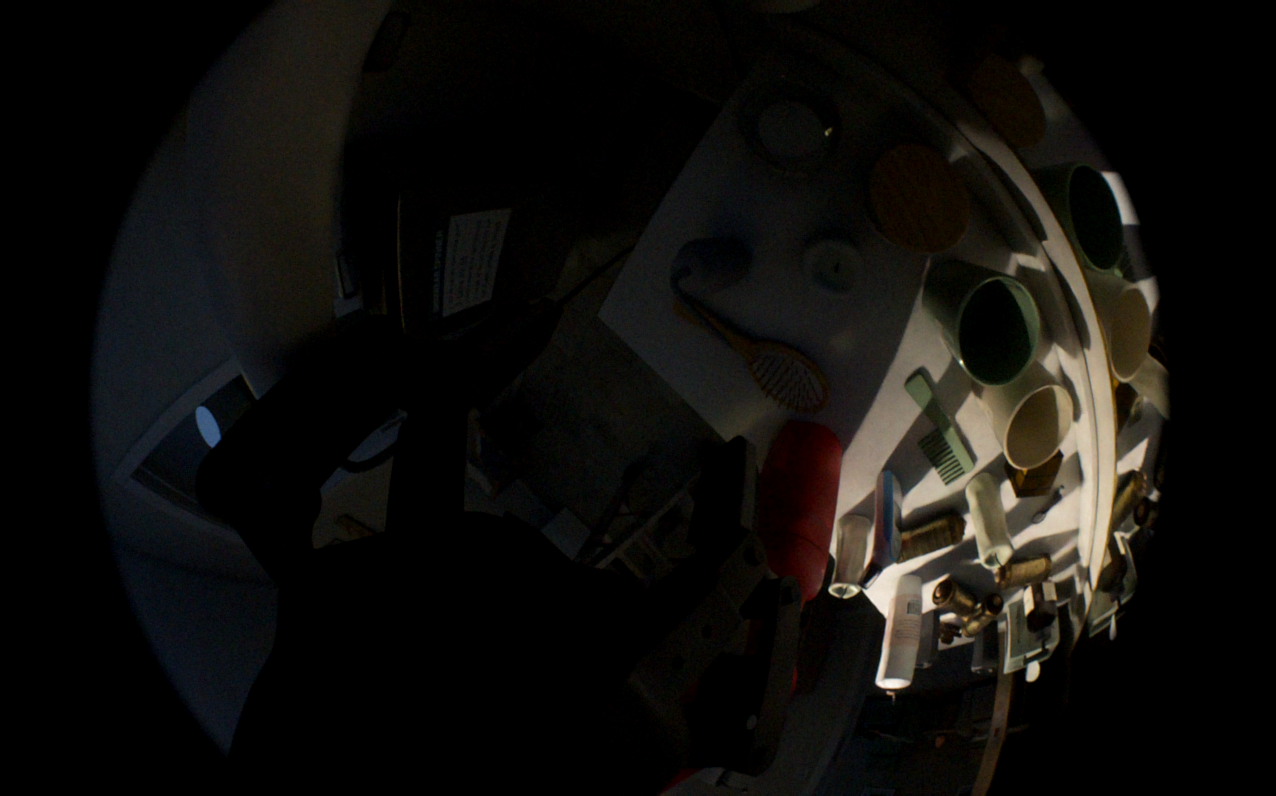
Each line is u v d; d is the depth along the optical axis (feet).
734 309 1.068
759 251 0.904
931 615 0.944
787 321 0.970
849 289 0.530
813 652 3.978
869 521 1.076
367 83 0.732
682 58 1.188
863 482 1.045
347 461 0.343
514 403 7.458
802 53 0.410
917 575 0.998
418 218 1.177
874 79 0.301
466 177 1.258
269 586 2.504
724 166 0.803
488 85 1.439
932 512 0.861
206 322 0.713
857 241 0.693
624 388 5.263
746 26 0.453
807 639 4.115
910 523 0.952
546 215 1.939
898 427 0.863
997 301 0.412
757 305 1.008
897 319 0.722
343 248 1.125
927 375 0.721
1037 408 0.363
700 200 0.918
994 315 0.444
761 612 0.227
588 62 1.741
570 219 2.175
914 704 3.820
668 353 1.341
